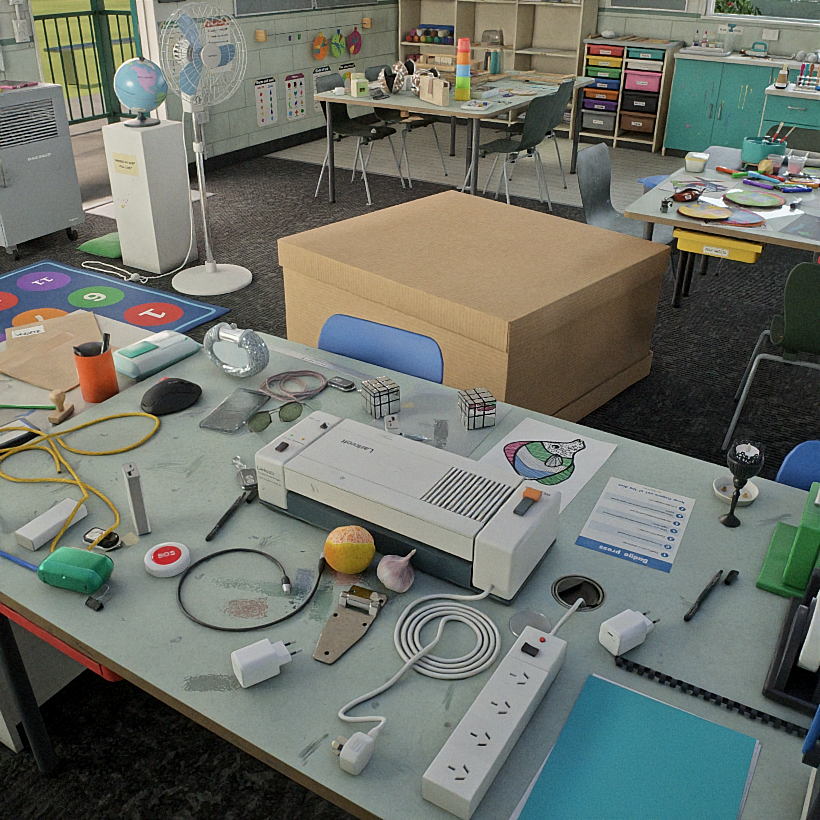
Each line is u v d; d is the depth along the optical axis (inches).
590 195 144.08
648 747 37.25
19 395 67.67
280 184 226.45
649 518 52.43
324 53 265.57
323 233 121.17
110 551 49.25
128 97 149.24
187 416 63.30
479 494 47.64
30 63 181.85
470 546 44.75
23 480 55.27
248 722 38.50
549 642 41.11
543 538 47.20
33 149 166.56
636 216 117.74
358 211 203.95
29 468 56.90
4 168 162.18
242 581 47.09
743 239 120.99
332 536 46.90
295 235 120.10
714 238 113.10
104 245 173.03
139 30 211.33
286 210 204.50
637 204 121.36
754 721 38.57
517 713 37.26
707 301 154.74
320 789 35.93
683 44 261.86
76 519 51.46
